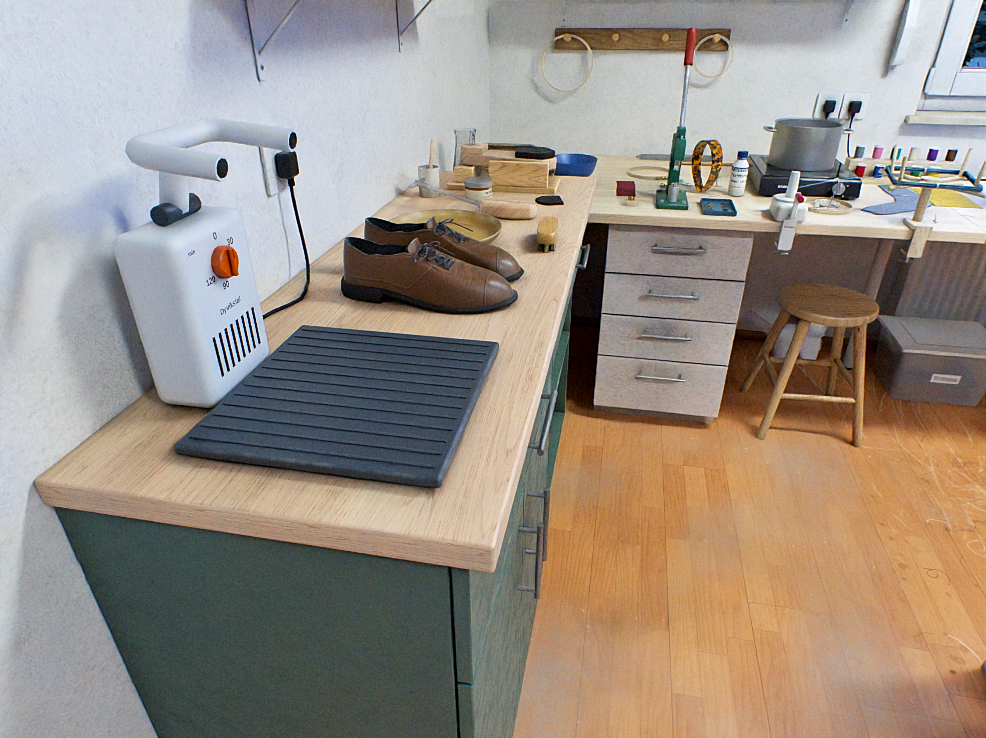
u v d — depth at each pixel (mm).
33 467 655
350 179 1338
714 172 1982
